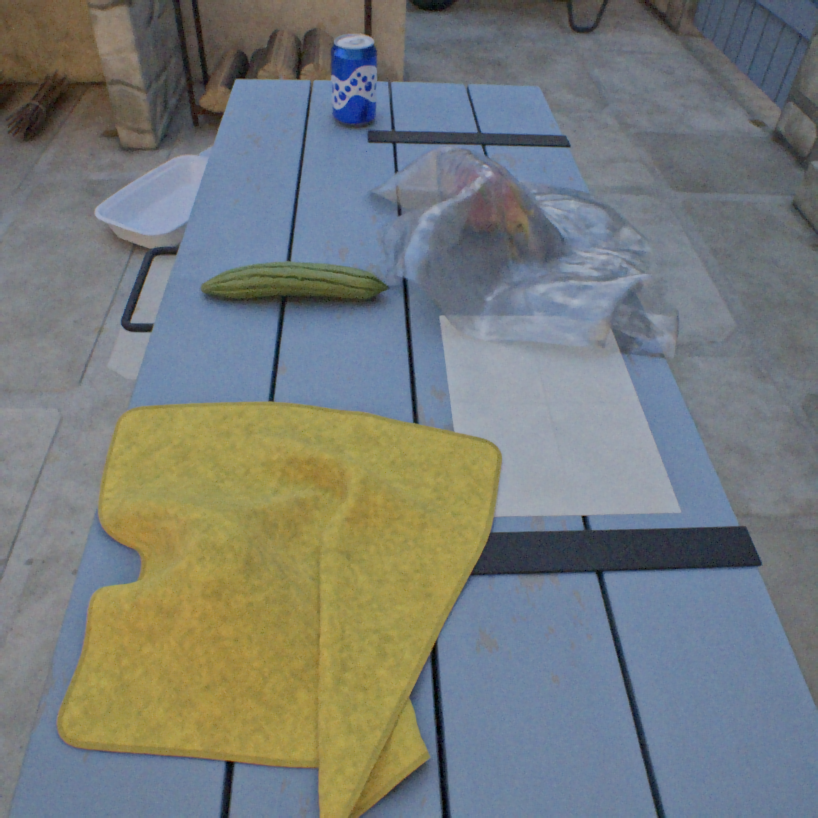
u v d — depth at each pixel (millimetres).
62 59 2328
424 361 675
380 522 529
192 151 2058
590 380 666
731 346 1537
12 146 2048
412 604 493
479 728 437
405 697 438
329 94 1109
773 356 1520
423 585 503
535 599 503
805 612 1081
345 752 409
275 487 559
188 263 771
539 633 484
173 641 441
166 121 2141
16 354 1415
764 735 439
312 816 397
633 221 1883
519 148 1003
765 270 1751
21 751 888
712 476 590
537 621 490
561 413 634
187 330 692
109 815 392
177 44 2254
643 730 441
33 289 1567
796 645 1042
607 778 418
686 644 482
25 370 1383
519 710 446
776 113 2476
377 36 2338
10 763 877
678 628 490
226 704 428
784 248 1830
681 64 2776
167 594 442
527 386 656
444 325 713
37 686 949
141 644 449
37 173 1945
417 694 451
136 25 1832
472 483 571
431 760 422
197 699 430
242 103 1073
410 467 580
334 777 400
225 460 577
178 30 1945
